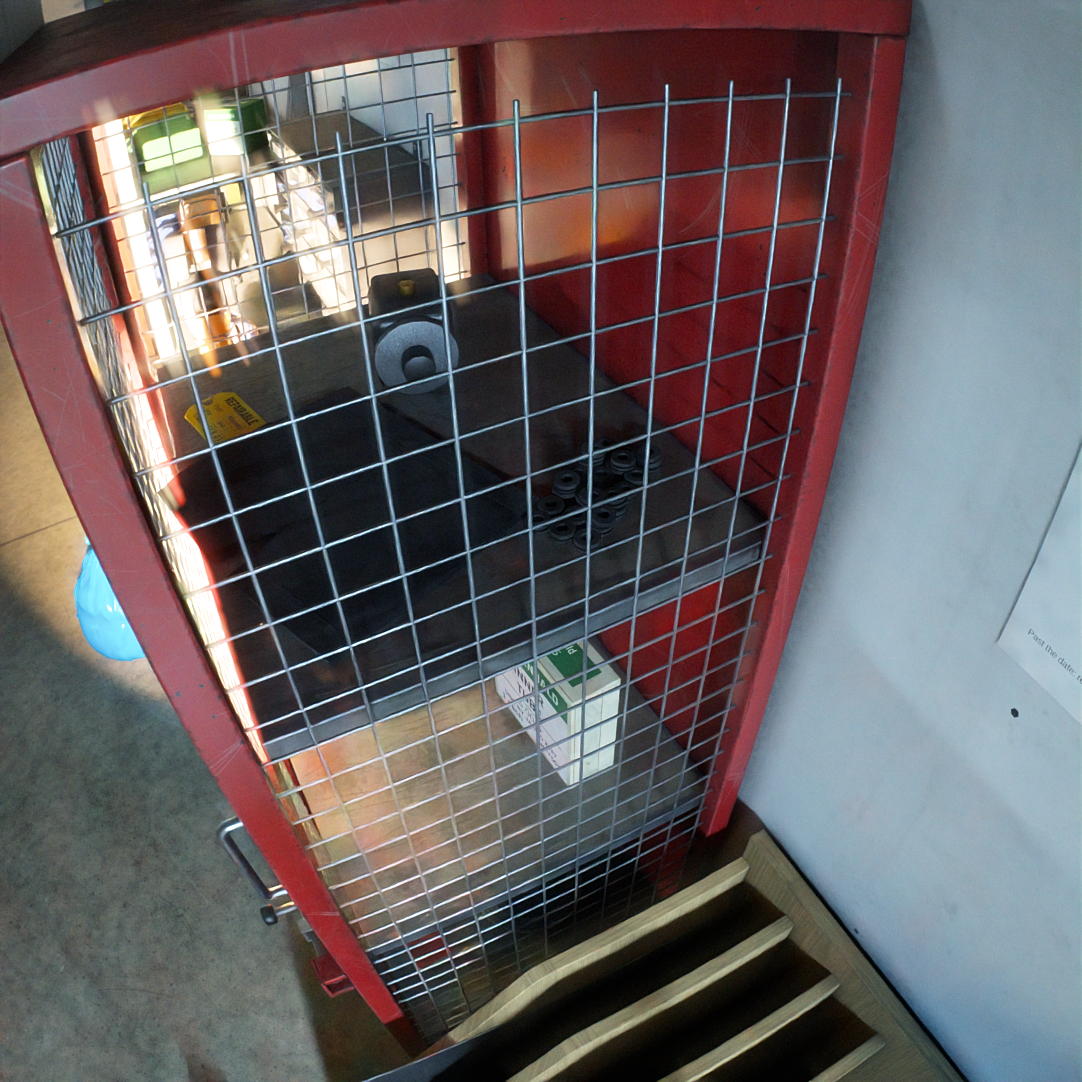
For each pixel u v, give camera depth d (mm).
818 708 728
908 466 536
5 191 240
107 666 2304
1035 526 447
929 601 556
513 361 872
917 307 480
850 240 463
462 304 973
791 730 781
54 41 365
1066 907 483
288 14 257
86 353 298
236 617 611
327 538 667
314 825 1531
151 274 1695
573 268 403
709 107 557
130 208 283
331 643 584
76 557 2663
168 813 1943
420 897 840
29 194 246
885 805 671
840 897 781
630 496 695
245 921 1734
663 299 710
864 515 595
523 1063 1011
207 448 365
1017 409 434
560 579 637
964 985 615
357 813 919
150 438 874
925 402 502
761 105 509
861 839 719
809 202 508
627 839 908
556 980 826
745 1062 892
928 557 544
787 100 396
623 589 628
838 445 597
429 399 822
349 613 606
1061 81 321
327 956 752
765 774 855
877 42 379
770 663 734
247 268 324
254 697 555
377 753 982
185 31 259
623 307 775
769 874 849
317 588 625
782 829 855
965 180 407
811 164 492
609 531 671
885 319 509
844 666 673
